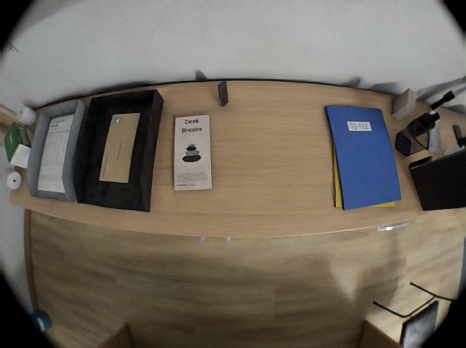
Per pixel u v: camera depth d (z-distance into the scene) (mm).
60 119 554
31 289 1039
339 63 485
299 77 572
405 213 459
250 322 1126
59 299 1099
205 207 481
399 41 346
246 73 565
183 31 396
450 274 1066
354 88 572
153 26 368
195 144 512
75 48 370
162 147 524
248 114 545
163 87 577
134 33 378
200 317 1139
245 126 536
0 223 886
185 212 478
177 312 1147
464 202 286
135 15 326
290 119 540
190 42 434
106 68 483
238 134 530
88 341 996
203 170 494
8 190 1051
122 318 1108
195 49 460
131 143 518
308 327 1094
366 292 1142
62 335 968
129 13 317
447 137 525
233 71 556
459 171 297
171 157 516
